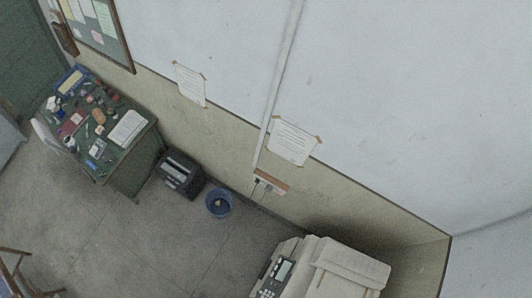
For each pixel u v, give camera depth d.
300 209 1.695
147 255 1.842
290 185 1.436
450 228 0.899
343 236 1.730
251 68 0.814
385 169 0.857
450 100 0.489
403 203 0.964
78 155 1.395
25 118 2.132
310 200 1.468
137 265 1.773
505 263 0.494
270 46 0.693
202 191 2.250
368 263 1.096
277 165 1.309
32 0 1.434
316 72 0.685
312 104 0.803
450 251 0.889
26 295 1.067
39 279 1.364
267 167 1.397
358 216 1.308
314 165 1.111
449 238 0.954
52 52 2.153
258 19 0.630
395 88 0.574
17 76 1.749
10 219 1.543
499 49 0.306
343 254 1.111
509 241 0.532
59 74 2.457
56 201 1.853
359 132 0.785
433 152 0.652
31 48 1.788
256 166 1.469
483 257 0.641
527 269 0.362
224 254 1.982
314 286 1.053
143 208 2.057
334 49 0.589
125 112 1.700
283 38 0.645
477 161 0.554
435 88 0.496
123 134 1.588
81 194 1.971
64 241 1.678
